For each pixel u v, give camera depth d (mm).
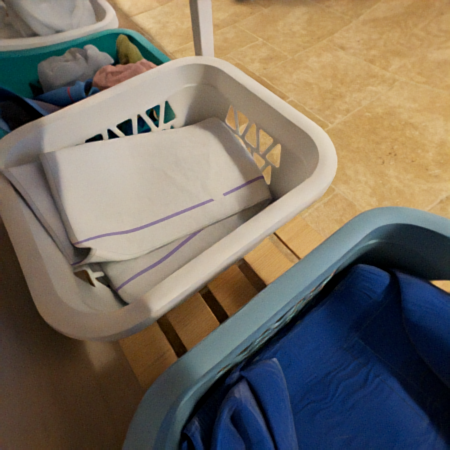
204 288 647
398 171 804
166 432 218
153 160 433
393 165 816
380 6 1259
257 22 1293
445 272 287
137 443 193
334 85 1025
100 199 388
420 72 1027
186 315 462
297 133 360
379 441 264
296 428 279
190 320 458
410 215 276
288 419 266
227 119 950
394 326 289
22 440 230
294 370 313
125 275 370
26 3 674
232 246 266
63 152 361
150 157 433
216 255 262
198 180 430
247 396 266
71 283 291
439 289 281
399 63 1066
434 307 268
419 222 273
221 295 477
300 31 1234
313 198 299
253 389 284
